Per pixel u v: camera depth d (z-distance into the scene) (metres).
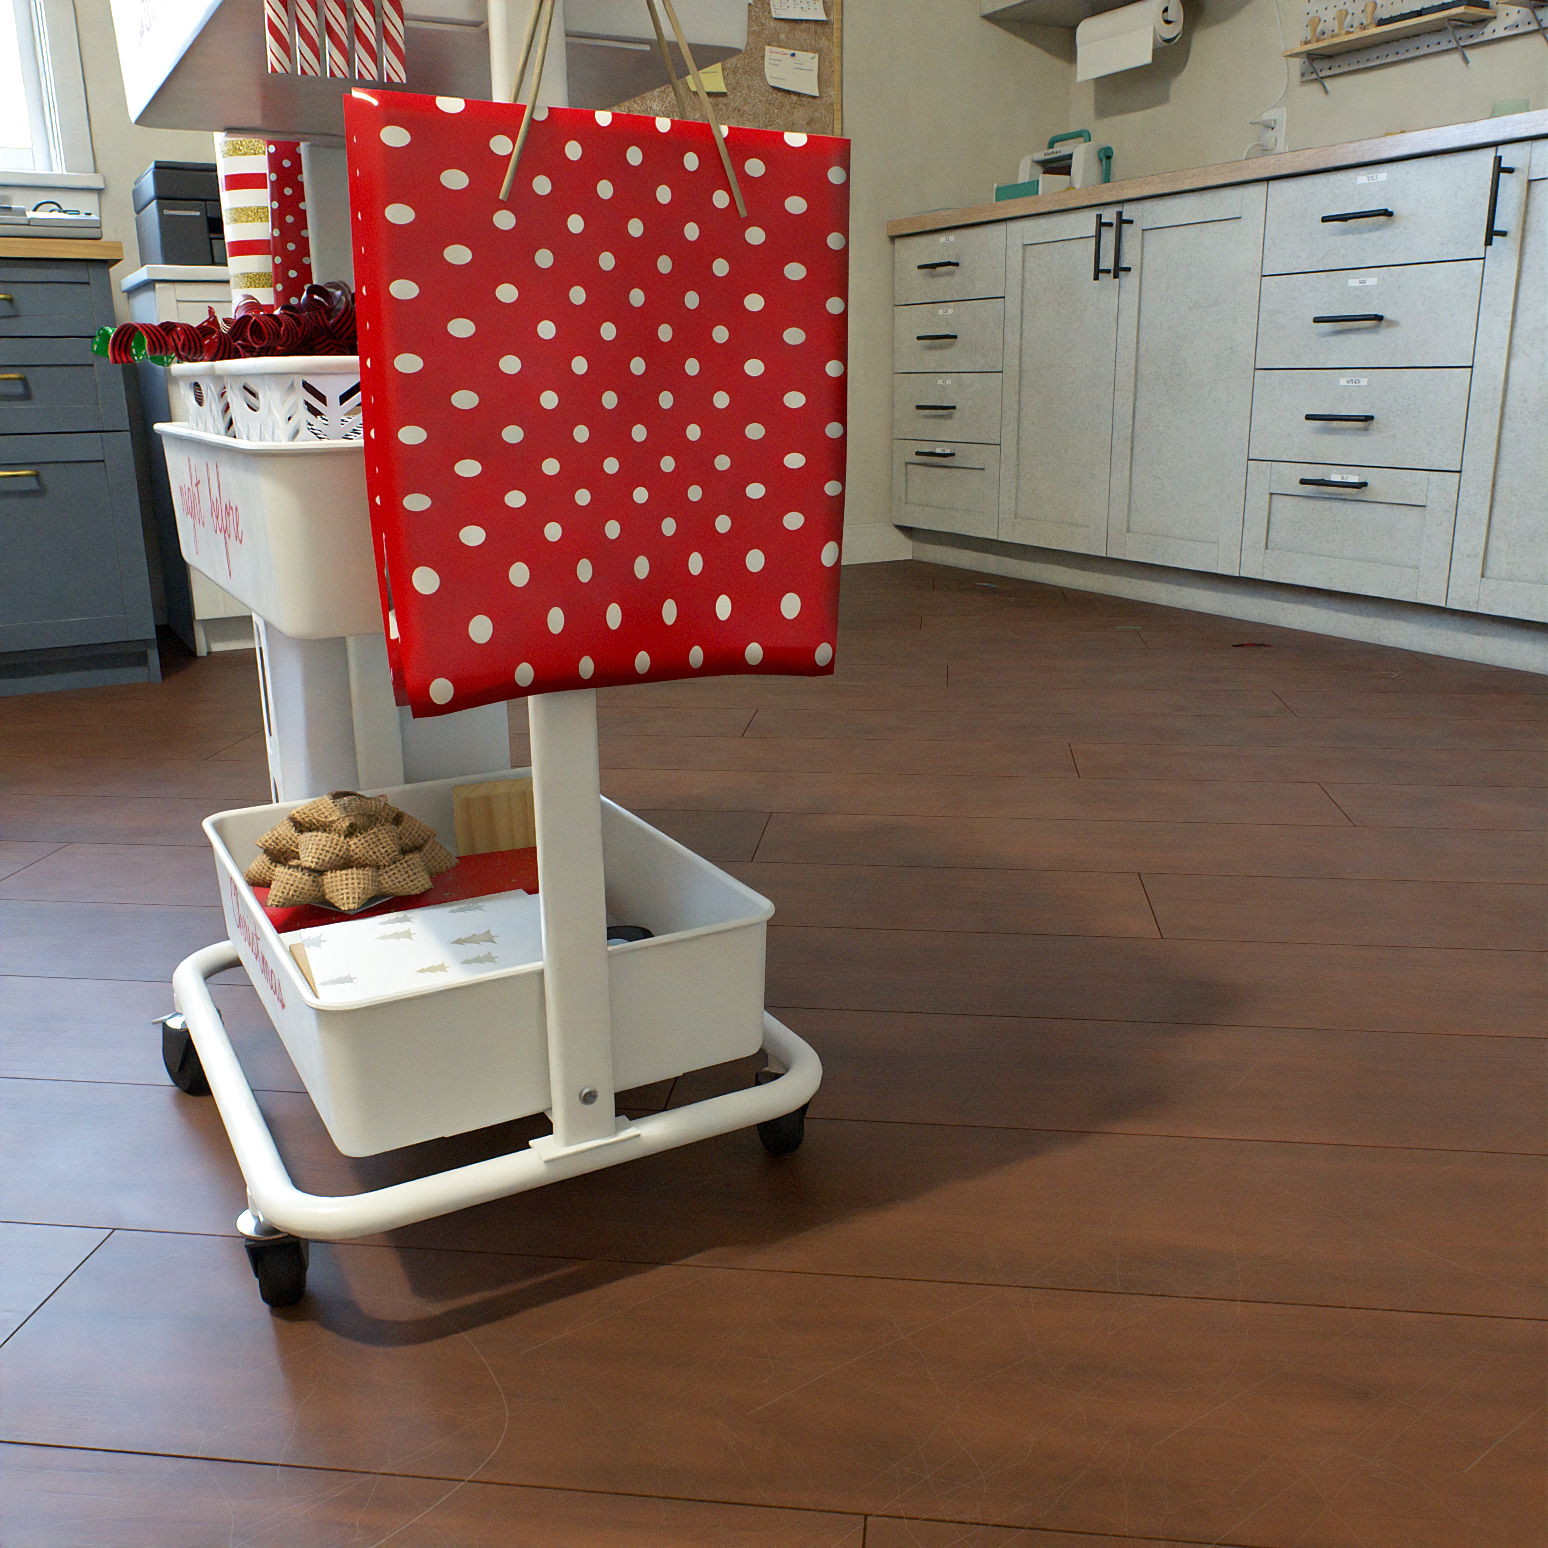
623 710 2.309
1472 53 2.982
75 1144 1.020
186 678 2.604
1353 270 2.615
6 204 2.867
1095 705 2.297
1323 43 3.144
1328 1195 0.936
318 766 1.147
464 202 0.652
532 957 0.838
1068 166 3.627
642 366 0.709
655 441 0.721
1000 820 1.721
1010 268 3.442
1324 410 2.712
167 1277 0.868
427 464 0.671
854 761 1.989
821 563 0.786
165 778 1.953
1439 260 2.464
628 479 0.718
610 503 0.716
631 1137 0.835
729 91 3.534
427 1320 0.825
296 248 1.059
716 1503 0.689
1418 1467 0.705
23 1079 1.117
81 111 2.888
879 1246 0.888
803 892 1.493
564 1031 0.804
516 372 0.680
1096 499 3.292
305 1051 0.833
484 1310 0.833
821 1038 1.166
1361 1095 1.063
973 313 3.588
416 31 0.687
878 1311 0.827
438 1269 0.872
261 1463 0.719
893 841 1.650
